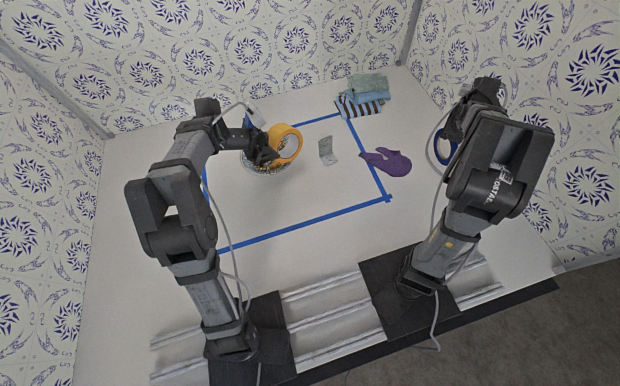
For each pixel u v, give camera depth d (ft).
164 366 2.042
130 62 2.681
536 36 1.959
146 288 2.346
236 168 2.966
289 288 2.290
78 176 2.687
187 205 1.184
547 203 2.261
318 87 3.590
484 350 4.027
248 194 2.788
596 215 1.919
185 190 1.169
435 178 2.780
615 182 1.750
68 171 2.580
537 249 2.360
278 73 3.306
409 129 3.137
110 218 2.719
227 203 2.745
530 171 1.106
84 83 2.712
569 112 1.894
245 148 2.180
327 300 2.227
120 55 2.600
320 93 3.527
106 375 2.030
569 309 4.252
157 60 2.743
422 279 1.754
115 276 2.414
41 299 1.978
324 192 2.757
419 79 3.514
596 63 1.665
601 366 3.862
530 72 2.078
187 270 1.314
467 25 2.524
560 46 1.828
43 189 2.261
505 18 2.146
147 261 2.471
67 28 2.301
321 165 2.933
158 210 1.233
